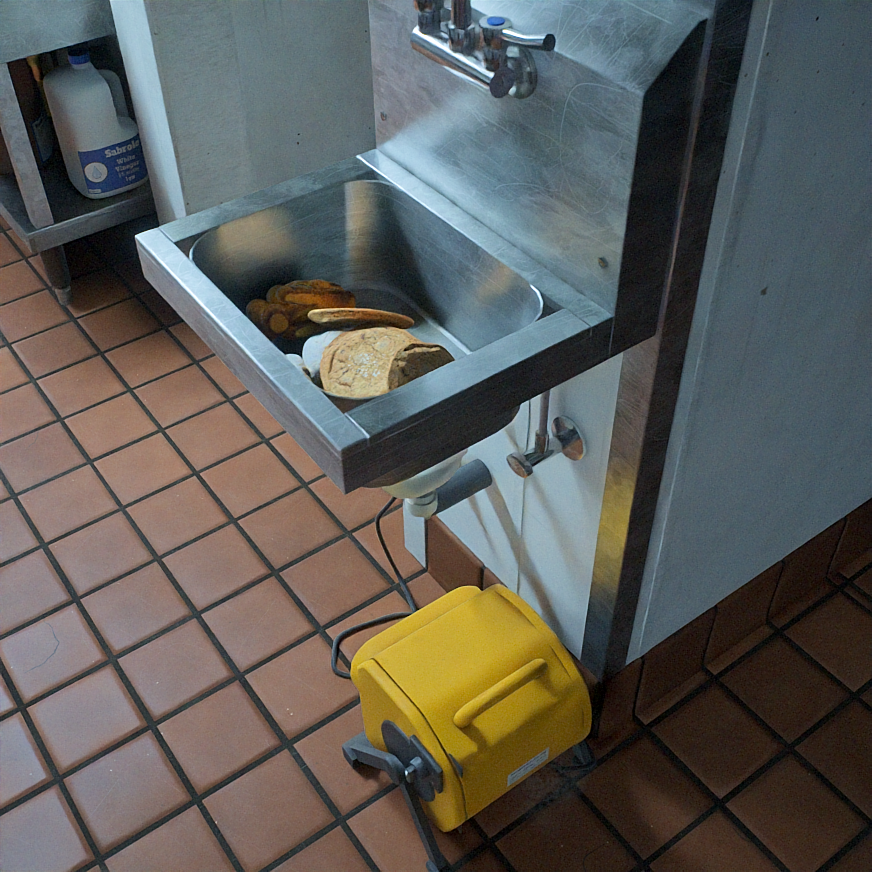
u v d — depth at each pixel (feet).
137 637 5.800
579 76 3.026
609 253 3.248
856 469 5.433
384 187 3.991
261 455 6.818
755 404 4.304
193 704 5.495
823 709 5.424
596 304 3.407
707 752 5.257
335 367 3.582
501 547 5.264
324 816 5.038
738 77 3.040
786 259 3.792
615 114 2.970
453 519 5.601
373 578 6.077
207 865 4.872
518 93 3.254
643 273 3.325
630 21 2.946
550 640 4.711
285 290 3.830
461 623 4.799
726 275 3.595
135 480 6.670
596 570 4.571
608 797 5.090
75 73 7.325
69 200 7.796
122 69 8.843
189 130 6.642
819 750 5.257
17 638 5.804
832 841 4.920
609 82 2.936
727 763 5.212
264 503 6.519
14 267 8.392
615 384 3.895
